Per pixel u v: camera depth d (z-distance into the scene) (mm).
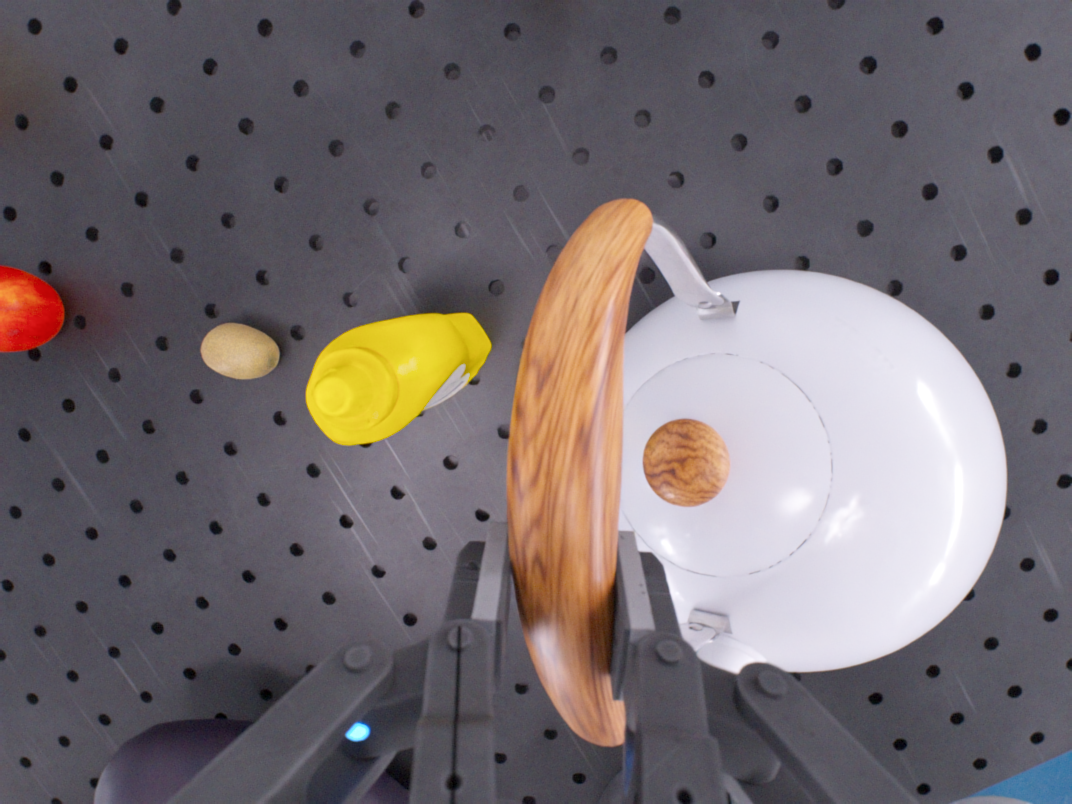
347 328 429
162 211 423
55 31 406
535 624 129
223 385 441
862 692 452
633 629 115
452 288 420
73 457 457
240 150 413
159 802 368
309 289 426
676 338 236
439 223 413
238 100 407
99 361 443
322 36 398
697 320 235
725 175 398
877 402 193
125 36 404
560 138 400
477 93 398
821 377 200
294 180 414
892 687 450
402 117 403
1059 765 1268
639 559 135
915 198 393
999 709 448
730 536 204
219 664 479
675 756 83
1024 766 455
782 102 388
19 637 486
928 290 402
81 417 451
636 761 90
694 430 191
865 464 190
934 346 212
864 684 451
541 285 416
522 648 461
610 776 475
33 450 458
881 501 188
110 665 485
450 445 438
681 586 223
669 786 79
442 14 391
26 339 402
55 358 445
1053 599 432
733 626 217
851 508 190
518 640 461
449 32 393
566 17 387
